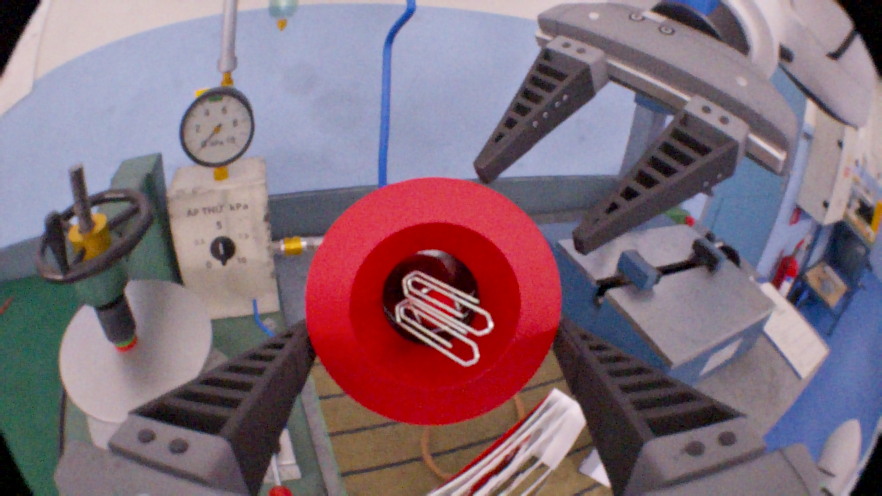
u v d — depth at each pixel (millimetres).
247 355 107
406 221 125
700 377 589
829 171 1440
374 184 852
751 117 129
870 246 1560
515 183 951
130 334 341
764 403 556
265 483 386
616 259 681
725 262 724
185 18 527
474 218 127
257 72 644
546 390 584
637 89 183
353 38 675
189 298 428
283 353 110
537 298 131
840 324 2197
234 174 507
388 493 431
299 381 115
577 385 114
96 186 604
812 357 647
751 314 589
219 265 532
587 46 177
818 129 1451
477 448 496
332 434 488
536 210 1017
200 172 506
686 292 624
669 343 520
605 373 99
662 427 79
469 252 137
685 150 135
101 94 518
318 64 679
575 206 1057
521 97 177
